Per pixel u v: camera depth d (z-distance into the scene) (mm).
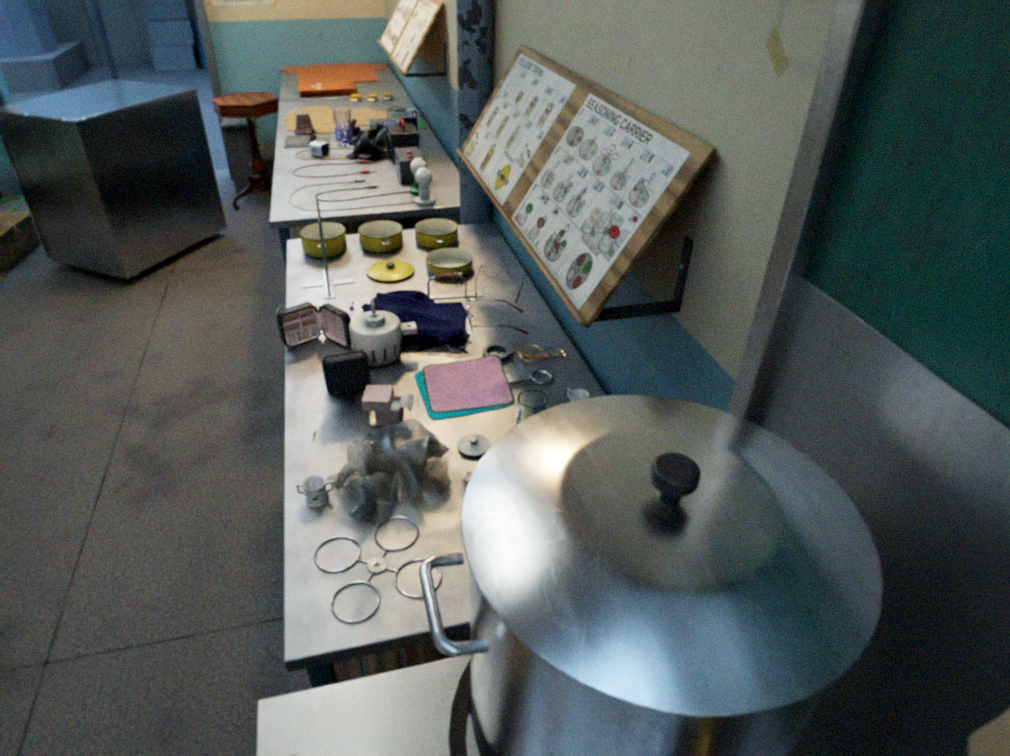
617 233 1070
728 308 987
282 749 778
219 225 4046
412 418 1385
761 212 879
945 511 491
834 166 556
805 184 569
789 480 511
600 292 1057
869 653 591
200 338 3127
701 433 550
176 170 3641
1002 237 422
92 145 3135
